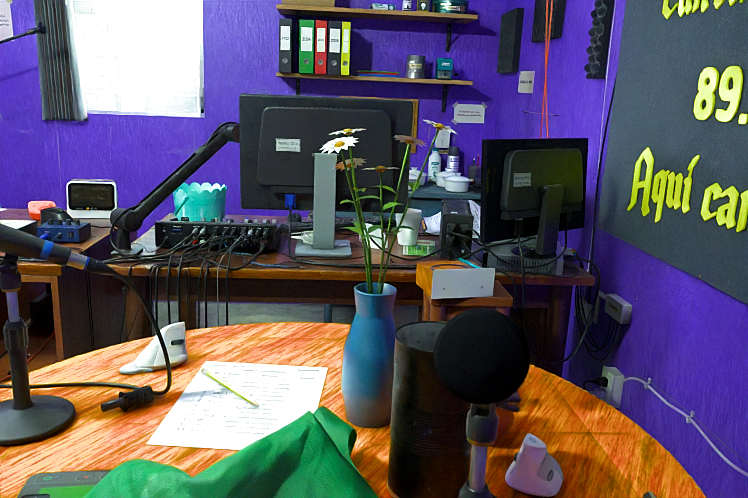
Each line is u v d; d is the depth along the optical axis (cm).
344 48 318.6
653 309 183.8
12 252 84.4
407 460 75.2
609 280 212.6
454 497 76.2
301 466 66.7
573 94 247.9
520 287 184.7
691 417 163.6
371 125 188.5
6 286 85.2
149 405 97.8
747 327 142.9
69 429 90.1
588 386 227.2
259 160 189.3
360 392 91.9
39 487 75.2
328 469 67.1
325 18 342.1
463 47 350.3
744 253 140.7
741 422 144.1
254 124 188.9
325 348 122.3
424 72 342.3
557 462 86.6
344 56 319.6
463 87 355.4
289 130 187.4
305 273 174.1
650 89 183.6
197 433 90.4
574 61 247.7
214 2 336.6
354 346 91.6
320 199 190.3
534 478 78.2
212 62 343.7
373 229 93.9
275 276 173.7
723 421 150.5
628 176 195.7
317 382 107.7
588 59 224.9
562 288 184.8
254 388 104.6
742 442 143.6
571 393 107.9
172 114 351.7
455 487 75.9
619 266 205.6
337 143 81.4
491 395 43.2
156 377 107.2
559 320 187.1
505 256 181.6
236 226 190.0
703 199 155.5
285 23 314.0
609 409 102.9
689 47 164.2
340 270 175.8
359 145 189.9
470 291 160.1
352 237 216.1
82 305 188.2
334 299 182.0
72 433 89.2
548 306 186.7
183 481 63.2
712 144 153.4
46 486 75.4
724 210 147.6
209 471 64.2
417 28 346.3
